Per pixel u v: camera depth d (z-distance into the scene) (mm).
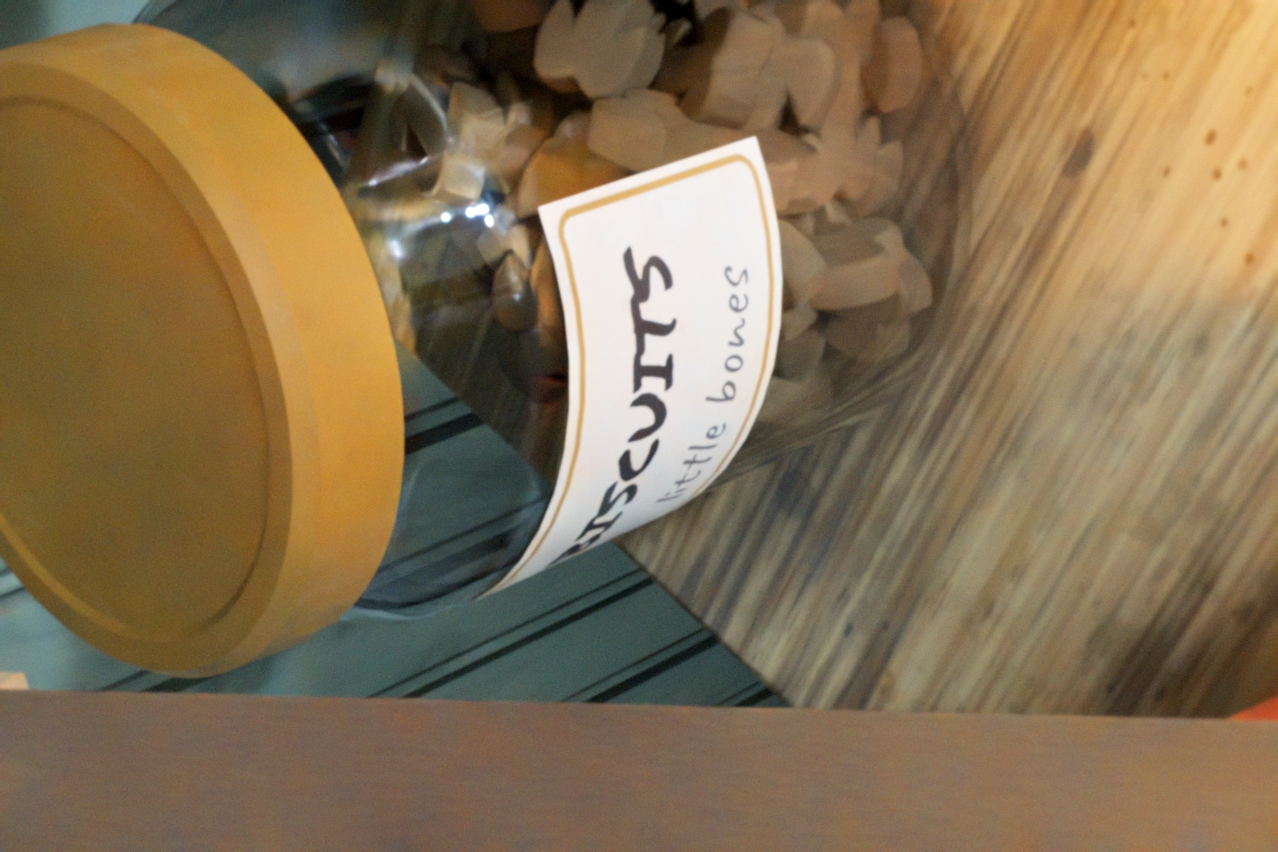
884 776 54
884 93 398
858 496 444
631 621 819
